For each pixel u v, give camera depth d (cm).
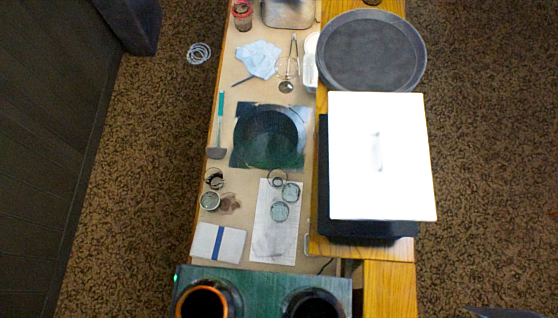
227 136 163.1
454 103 268.5
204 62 282.4
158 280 229.5
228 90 170.8
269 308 92.4
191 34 291.1
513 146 256.8
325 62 118.0
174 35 291.0
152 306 224.5
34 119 194.8
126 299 226.0
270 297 93.3
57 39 208.4
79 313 223.6
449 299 224.1
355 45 120.1
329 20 127.9
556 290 225.2
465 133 260.5
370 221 93.8
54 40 206.0
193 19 296.0
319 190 96.7
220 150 152.5
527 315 150.5
